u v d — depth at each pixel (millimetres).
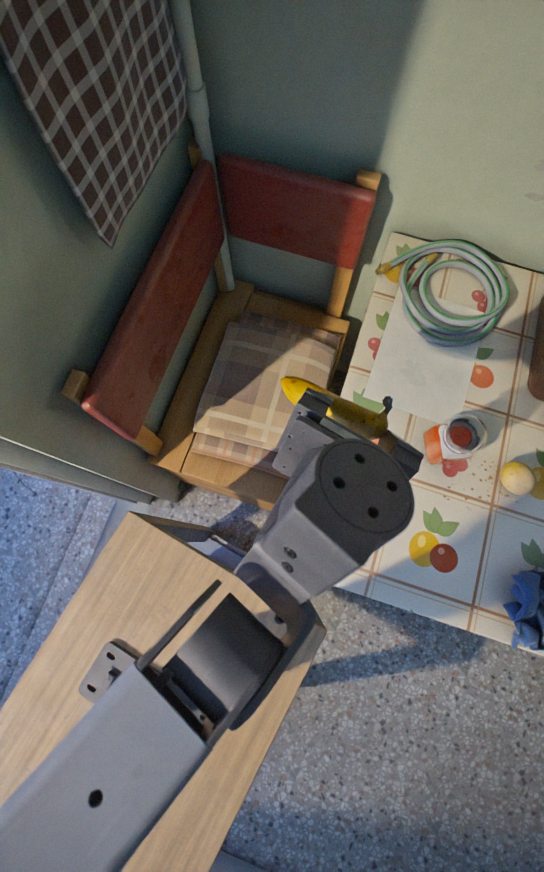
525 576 553
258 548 229
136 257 643
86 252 523
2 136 362
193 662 202
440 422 651
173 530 766
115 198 483
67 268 498
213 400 923
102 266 565
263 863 1094
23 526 1328
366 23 483
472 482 625
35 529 1326
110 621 561
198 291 788
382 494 204
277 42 531
